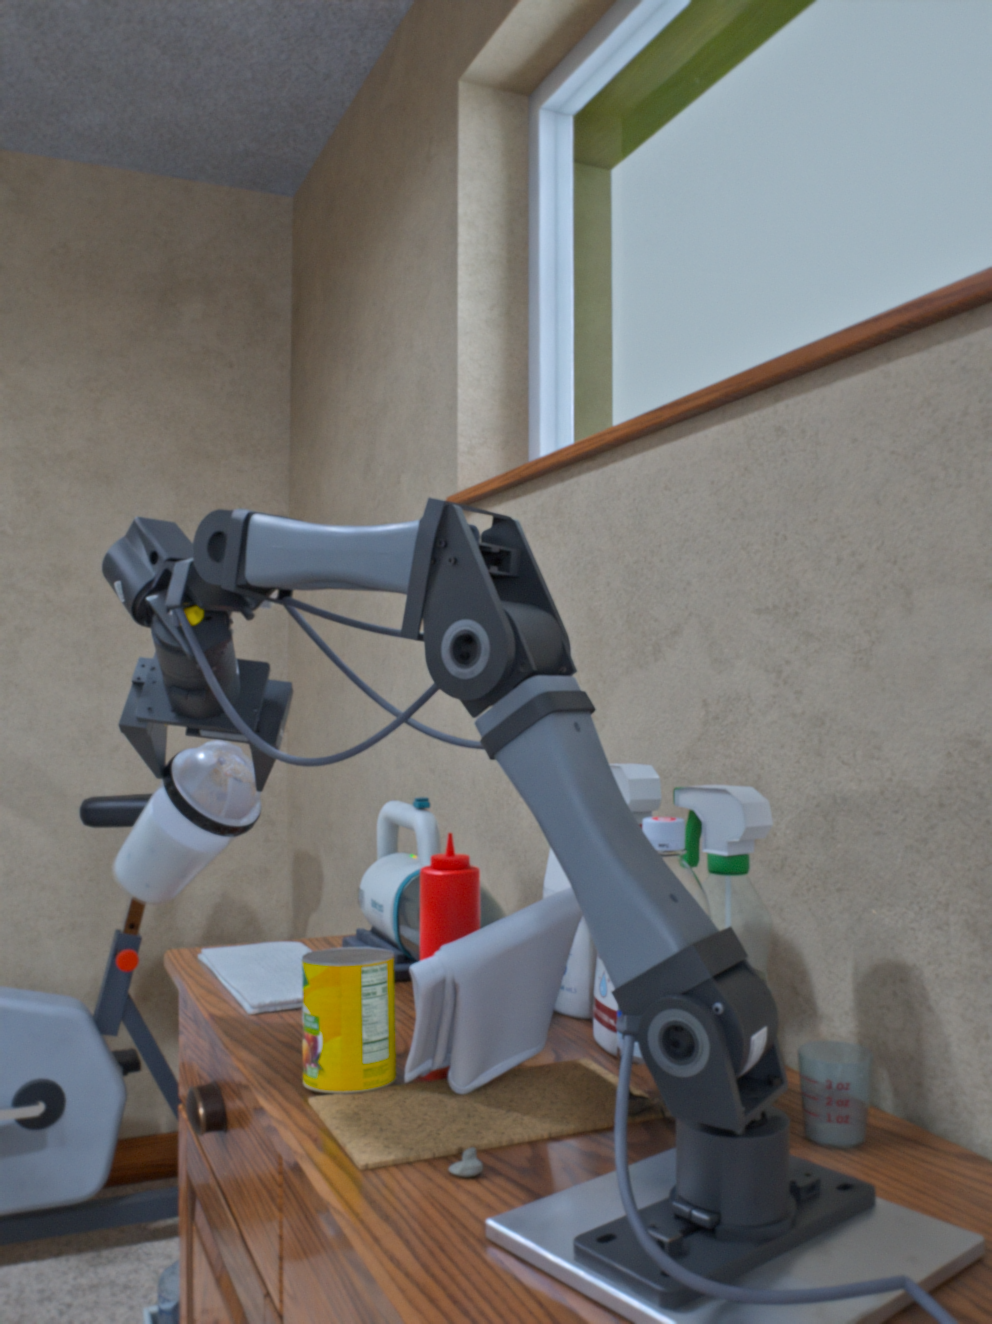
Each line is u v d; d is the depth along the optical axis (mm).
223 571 848
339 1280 734
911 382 871
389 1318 595
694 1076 616
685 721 1153
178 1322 1574
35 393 2508
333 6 1973
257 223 2722
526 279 1792
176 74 2192
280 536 815
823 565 963
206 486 2657
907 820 869
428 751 1833
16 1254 2197
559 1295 592
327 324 2441
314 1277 792
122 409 2584
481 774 1633
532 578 767
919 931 855
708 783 1114
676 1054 630
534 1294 593
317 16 2003
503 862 1558
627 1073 616
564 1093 888
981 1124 795
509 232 1782
